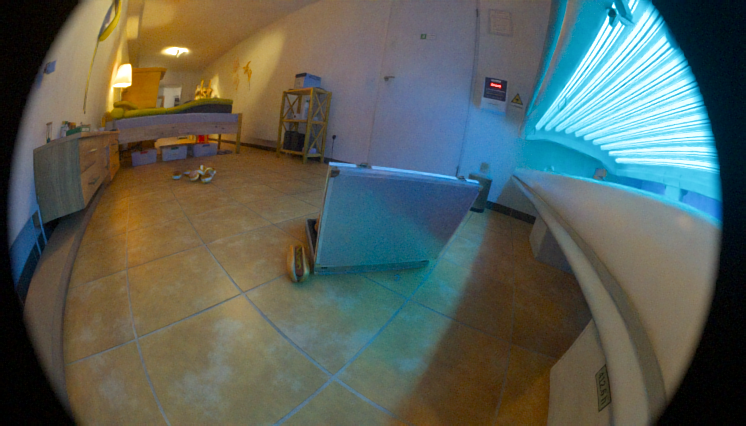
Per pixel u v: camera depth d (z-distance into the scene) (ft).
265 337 1.276
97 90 2.528
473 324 1.643
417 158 6.683
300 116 8.173
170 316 1.125
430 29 5.238
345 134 8.148
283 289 1.786
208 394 0.745
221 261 1.935
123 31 2.868
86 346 0.399
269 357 1.135
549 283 2.318
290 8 7.830
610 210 0.332
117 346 0.633
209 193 3.713
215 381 0.843
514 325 1.610
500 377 1.099
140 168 5.044
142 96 9.036
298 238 2.696
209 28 8.284
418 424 0.831
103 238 1.490
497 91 4.546
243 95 12.183
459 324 1.643
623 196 0.299
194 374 0.820
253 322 1.369
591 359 0.631
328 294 1.839
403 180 1.489
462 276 2.376
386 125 7.018
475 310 1.821
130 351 0.679
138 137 5.009
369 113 7.366
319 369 1.139
